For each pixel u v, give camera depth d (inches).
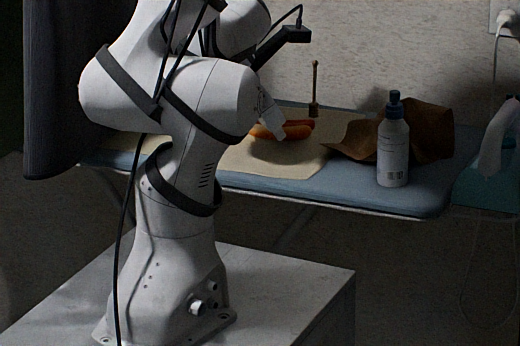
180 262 79.17
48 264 127.99
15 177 125.59
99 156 100.70
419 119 99.97
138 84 75.90
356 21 107.40
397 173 94.63
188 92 75.32
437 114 98.47
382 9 106.22
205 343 79.47
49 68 92.52
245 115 75.55
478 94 105.93
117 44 77.16
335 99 110.61
